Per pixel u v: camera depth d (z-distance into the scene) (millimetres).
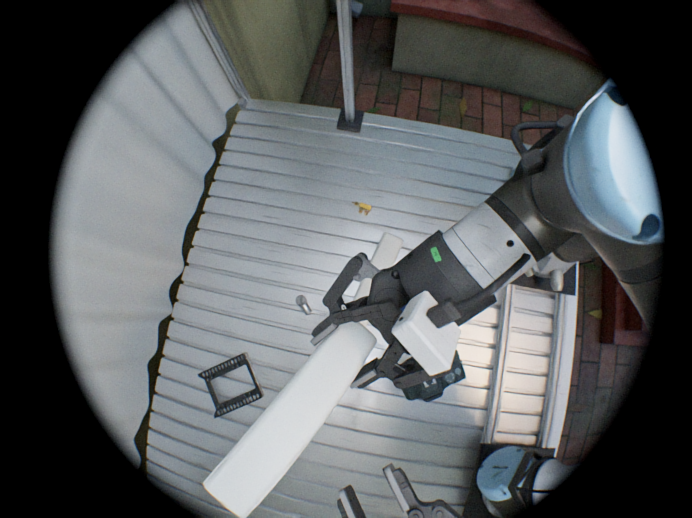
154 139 463
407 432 522
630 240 88
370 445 518
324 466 511
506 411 534
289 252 606
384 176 655
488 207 191
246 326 573
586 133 80
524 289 580
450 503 495
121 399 459
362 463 510
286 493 507
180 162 549
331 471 507
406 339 149
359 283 588
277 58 1120
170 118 488
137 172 443
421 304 159
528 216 171
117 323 455
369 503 491
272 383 547
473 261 188
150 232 507
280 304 593
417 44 1357
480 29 1189
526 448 483
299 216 624
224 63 571
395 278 231
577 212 104
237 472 195
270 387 556
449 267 190
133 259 455
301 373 242
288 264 605
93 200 368
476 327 564
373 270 241
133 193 452
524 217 172
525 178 177
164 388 545
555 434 512
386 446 517
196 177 612
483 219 189
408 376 245
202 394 542
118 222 424
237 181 646
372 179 641
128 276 467
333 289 249
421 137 663
